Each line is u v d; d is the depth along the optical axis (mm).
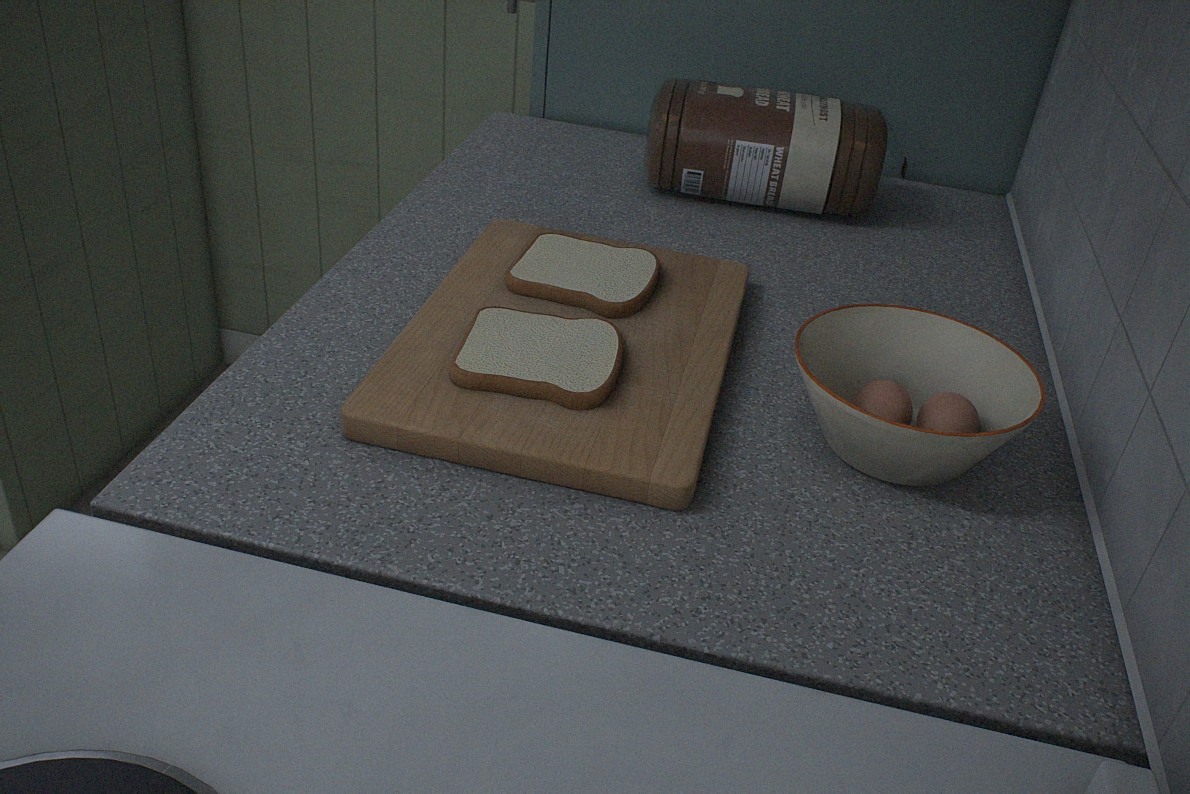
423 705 524
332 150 2073
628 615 592
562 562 623
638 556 634
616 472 666
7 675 515
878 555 655
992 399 751
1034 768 525
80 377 1911
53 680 516
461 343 753
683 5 1181
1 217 1635
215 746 493
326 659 543
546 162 1156
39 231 1726
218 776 480
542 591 602
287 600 575
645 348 796
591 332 783
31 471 1829
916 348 791
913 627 604
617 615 591
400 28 1911
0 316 1677
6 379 1720
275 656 542
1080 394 789
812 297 942
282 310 2308
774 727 533
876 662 579
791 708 544
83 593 565
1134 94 804
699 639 582
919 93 1172
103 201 1874
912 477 702
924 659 584
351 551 615
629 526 656
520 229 953
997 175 1200
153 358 2132
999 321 936
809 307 925
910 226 1099
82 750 479
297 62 1992
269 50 1992
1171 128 707
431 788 485
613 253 899
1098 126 887
